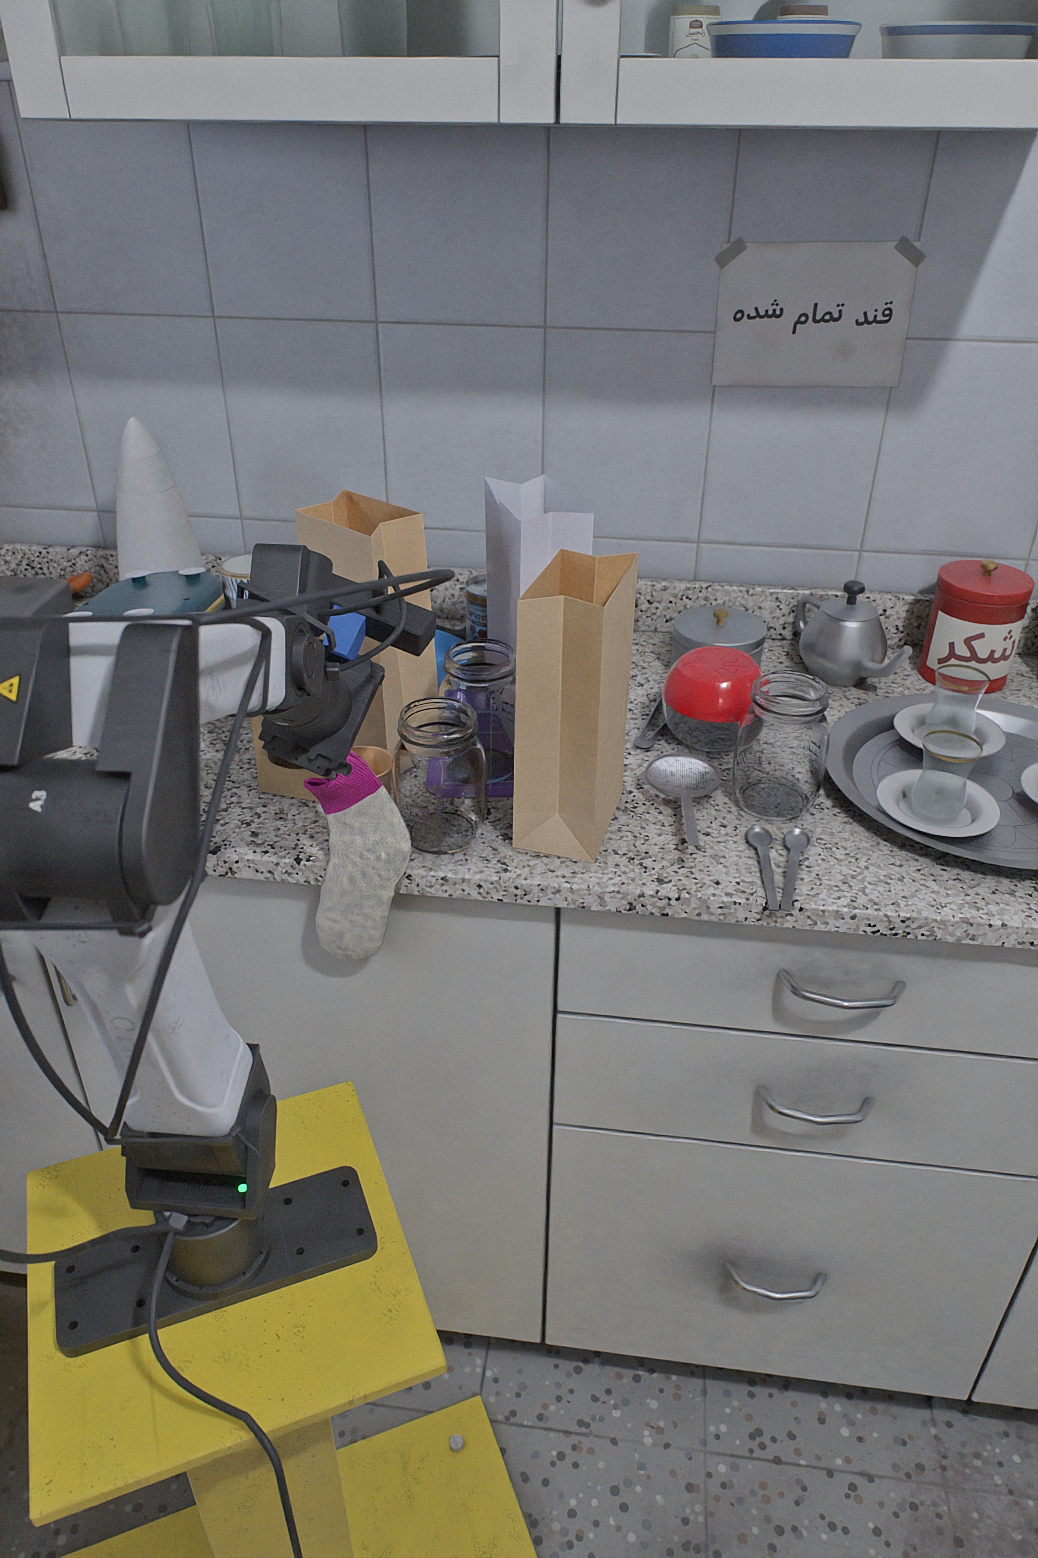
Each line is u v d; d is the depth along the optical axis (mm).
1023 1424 1434
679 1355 1397
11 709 466
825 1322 1317
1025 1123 1093
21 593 1340
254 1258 691
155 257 1275
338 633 854
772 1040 1078
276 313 1290
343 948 1049
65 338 1340
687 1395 1464
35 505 1468
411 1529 1316
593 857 1006
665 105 854
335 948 1051
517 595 1089
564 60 847
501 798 1099
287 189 1217
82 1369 652
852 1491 1365
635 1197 1237
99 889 461
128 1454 612
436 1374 659
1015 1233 1184
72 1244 722
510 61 852
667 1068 1119
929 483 1295
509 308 1253
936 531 1325
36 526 1484
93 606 1089
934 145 1114
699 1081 1123
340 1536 860
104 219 1260
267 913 1077
